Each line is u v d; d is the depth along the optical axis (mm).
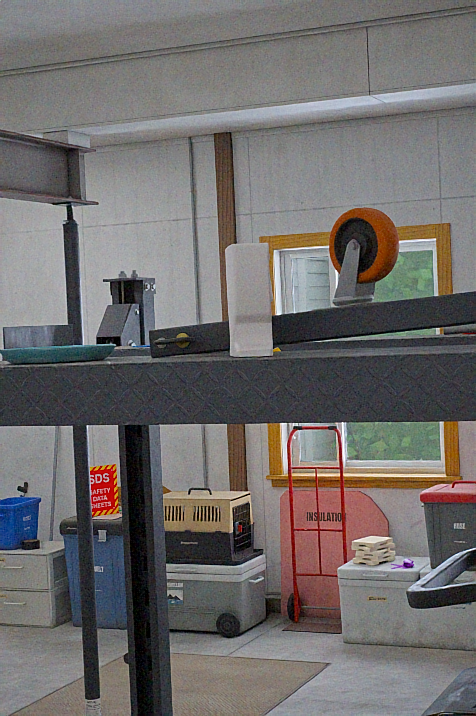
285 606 8276
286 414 2319
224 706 6360
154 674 4858
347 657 7208
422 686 6586
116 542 8065
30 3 4877
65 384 2494
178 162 8541
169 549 7969
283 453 8345
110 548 8082
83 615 6152
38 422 2521
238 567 7778
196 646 7602
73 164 6111
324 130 8140
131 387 2438
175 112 5779
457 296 2436
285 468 8369
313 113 7765
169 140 8545
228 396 2361
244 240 8381
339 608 8024
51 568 8237
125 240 8717
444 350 2334
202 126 8081
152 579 4845
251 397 2344
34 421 2524
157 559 4858
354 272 2584
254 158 8331
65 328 4666
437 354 2207
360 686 6633
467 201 7806
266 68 5602
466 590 3451
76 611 8221
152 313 4881
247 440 8428
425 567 7443
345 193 8102
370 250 2577
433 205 7888
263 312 2449
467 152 7794
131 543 4941
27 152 5805
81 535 6138
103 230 8779
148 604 4959
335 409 2282
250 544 8096
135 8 5021
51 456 9010
